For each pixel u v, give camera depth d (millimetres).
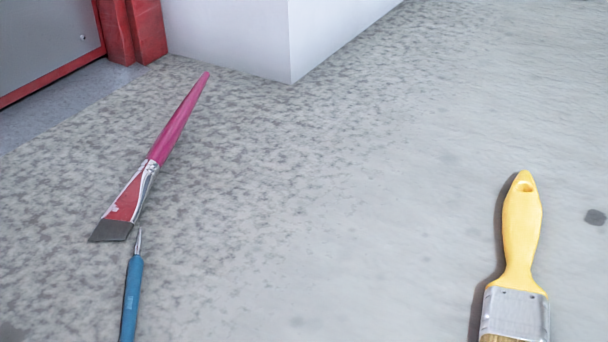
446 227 495
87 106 655
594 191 525
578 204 512
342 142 591
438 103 641
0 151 593
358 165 562
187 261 473
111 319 432
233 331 421
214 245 486
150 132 613
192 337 418
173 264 471
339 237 490
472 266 461
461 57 718
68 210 524
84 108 652
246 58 692
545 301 416
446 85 669
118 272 466
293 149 584
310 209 517
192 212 518
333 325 422
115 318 432
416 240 485
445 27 781
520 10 815
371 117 624
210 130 613
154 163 545
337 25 725
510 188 514
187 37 721
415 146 583
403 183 540
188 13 703
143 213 518
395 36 765
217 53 710
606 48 726
